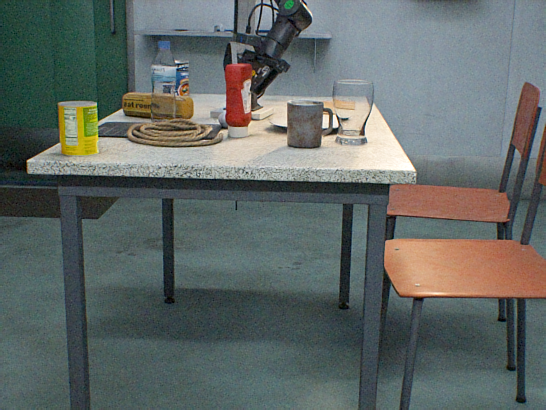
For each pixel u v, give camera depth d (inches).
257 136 71.93
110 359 91.96
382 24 164.33
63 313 105.26
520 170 85.93
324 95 168.66
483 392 85.57
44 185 177.89
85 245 134.71
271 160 60.99
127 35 167.51
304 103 68.15
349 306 109.39
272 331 100.60
